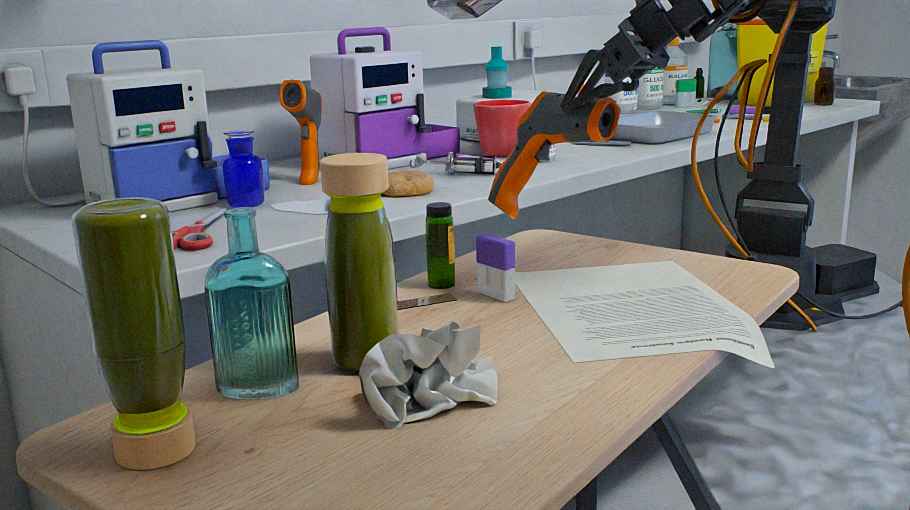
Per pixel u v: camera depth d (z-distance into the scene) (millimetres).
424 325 908
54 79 1310
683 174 2647
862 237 3309
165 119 1214
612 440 664
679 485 2135
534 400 731
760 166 1207
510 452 649
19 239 1152
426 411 701
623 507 2051
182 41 1435
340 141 1494
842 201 2299
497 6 1976
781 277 1022
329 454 655
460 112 1769
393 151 1506
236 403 744
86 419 723
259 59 1537
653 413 719
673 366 789
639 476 2180
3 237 1211
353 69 1421
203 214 1230
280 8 1601
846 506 764
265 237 1098
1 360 1386
